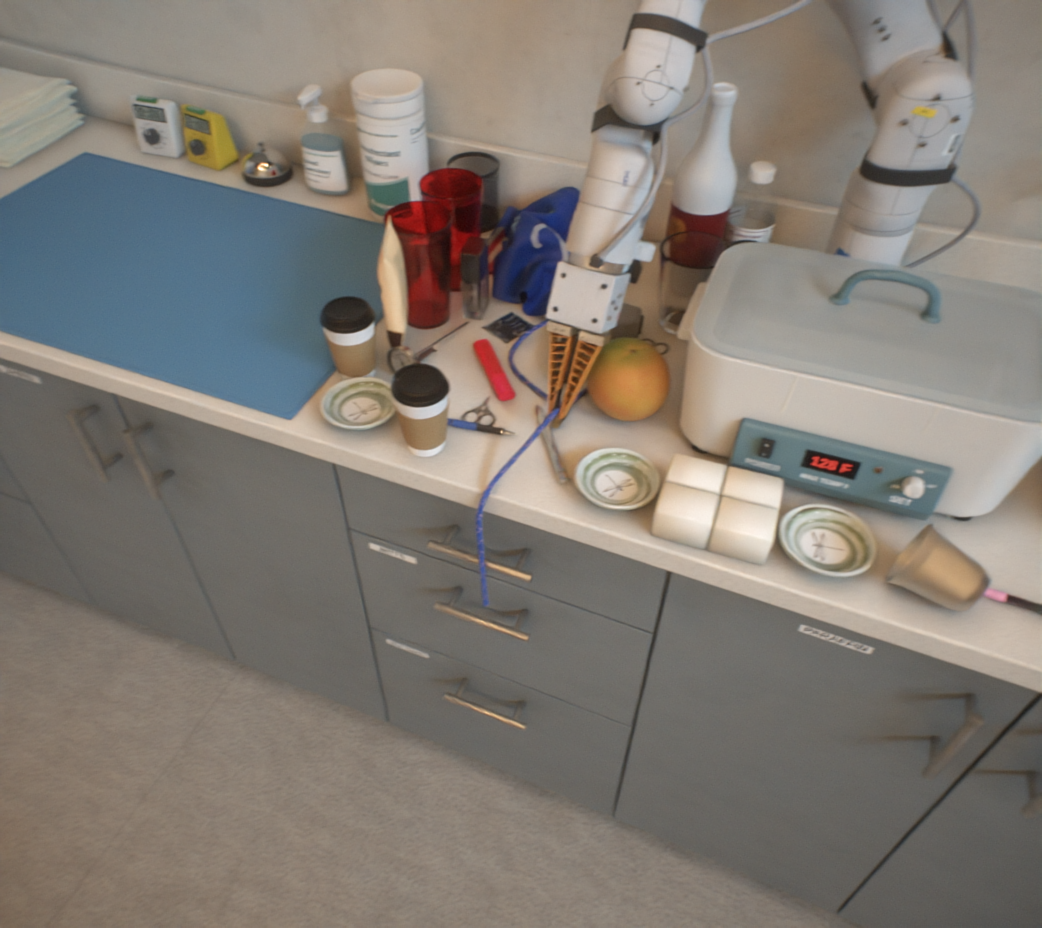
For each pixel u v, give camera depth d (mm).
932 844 1121
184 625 1668
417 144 1276
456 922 1458
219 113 1488
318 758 1660
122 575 1613
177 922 1463
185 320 1162
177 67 1493
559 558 1020
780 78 1116
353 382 1046
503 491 942
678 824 1392
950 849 1112
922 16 929
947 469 854
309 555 1269
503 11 1199
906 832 1128
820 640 930
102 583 1683
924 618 826
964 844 1090
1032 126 1050
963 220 1149
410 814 1584
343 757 1661
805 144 1160
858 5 891
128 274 1240
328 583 1308
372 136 1252
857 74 1080
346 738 1688
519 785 1621
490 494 940
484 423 1022
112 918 1470
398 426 1018
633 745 1270
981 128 1070
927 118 928
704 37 805
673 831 1418
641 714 1198
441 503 1039
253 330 1148
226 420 1047
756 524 851
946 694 908
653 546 888
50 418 1289
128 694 1759
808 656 957
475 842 1549
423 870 1515
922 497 873
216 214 1364
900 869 1199
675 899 1484
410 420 924
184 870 1519
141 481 1316
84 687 1772
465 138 1357
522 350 1125
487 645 1242
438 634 1280
